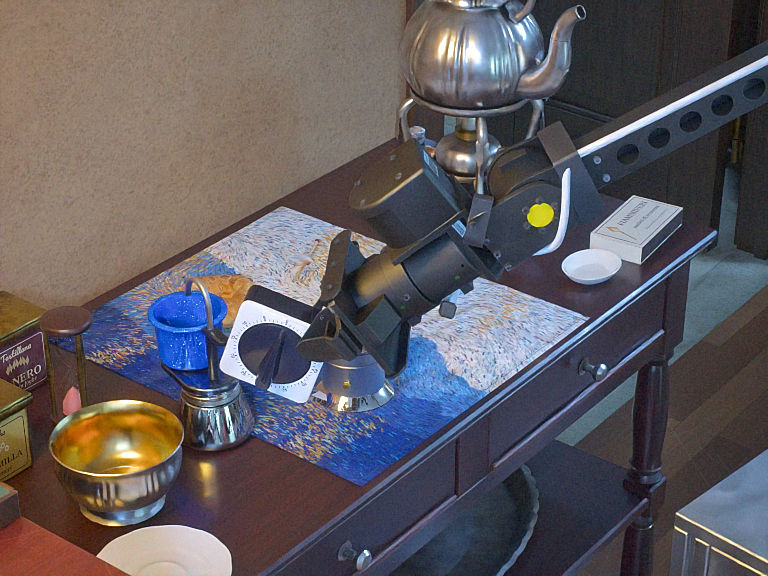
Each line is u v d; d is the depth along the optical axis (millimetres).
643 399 2064
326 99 2094
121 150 1834
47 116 1733
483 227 1342
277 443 1609
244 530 1497
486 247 1380
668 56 3425
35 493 1544
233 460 1588
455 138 2036
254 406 1665
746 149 3470
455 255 1362
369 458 1589
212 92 1923
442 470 1687
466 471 1723
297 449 1602
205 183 1961
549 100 3650
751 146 3446
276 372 1447
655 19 3402
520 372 1719
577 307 1831
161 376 1711
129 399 1677
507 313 1819
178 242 1954
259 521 1508
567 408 1850
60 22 1709
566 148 1334
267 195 2059
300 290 1861
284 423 1639
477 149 1956
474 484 1745
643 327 1956
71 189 1792
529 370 1723
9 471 1558
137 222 1889
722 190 3494
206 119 1929
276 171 2059
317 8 2027
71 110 1758
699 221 3513
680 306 2010
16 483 1557
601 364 1845
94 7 1740
